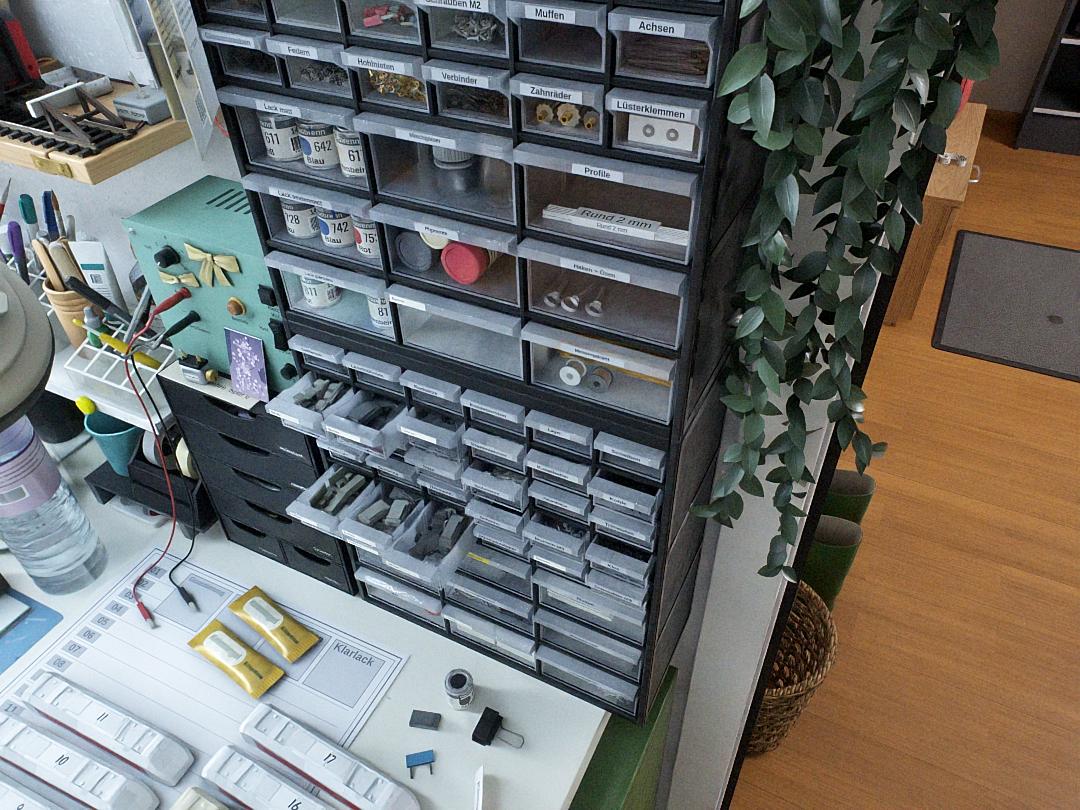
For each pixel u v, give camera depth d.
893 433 2.239
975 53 0.401
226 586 0.985
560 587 0.772
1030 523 1.987
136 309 0.890
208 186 0.817
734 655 0.945
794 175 0.444
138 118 0.755
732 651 0.942
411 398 0.685
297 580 0.990
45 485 0.901
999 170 3.466
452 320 0.663
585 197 0.549
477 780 0.794
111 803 0.755
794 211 0.402
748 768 1.542
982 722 1.606
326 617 0.949
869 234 0.481
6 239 1.051
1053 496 2.053
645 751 0.863
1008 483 2.089
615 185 0.562
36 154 0.717
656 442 0.576
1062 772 1.531
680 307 0.499
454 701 0.845
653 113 0.418
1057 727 1.597
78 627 0.945
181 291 0.781
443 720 0.849
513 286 0.578
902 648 1.732
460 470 0.689
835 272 0.498
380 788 0.760
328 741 0.798
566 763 0.812
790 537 0.632
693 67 0.412
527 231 0.515
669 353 0.522
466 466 0.698
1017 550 1.925
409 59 0.473
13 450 0.934
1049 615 1.789
